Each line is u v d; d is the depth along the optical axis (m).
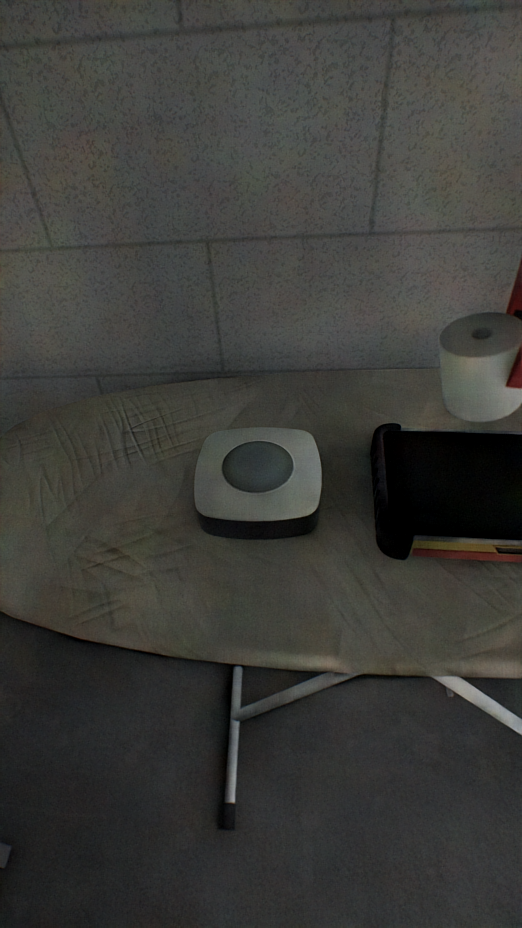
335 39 0.474
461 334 0.347
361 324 0.696
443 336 0.352
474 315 0.358
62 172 0.572
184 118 0.528
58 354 0.759
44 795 1.089
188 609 0.411
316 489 0.449
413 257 0.624
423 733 1.126
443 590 0.408
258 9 0.461
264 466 0.456
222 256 0.636
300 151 0.545
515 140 0.526
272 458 0.463
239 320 0.702
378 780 1.068
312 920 0.920
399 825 1.011
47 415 0.600
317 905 0.934
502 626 0.383
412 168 0.551
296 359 0.744
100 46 0.487
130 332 0.725
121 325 0.717
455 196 0.570
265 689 1.218
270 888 0.956
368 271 0.640
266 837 1.012
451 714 1.150
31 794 1.091
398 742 1.117
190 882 0.970
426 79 0.493
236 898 0.949
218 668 1.261
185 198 0.587
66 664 1.292
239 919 0.927
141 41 0.483
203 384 0.622
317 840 1.003
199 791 1.076
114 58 0.493
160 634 0.397
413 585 0.413
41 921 0.943
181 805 1.060
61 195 0.591
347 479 0.498
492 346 0.328
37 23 0.476
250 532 0.446
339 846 0.994
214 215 0.599
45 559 0.455
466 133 0.524
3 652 1.326
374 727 1.142
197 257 0.638
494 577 0.413
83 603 0.421
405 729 1.134
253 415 0.575
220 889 0.959
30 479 0.527
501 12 0.454
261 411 0.579
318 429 0.552
